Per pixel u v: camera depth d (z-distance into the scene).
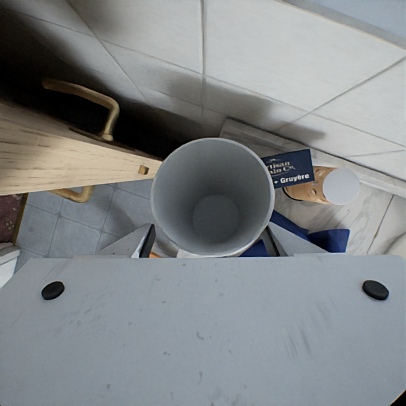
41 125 0.166
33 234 1.425
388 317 0.055
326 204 0.498
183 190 0.197
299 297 0.062
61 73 0.565
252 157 0.145
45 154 0.136
